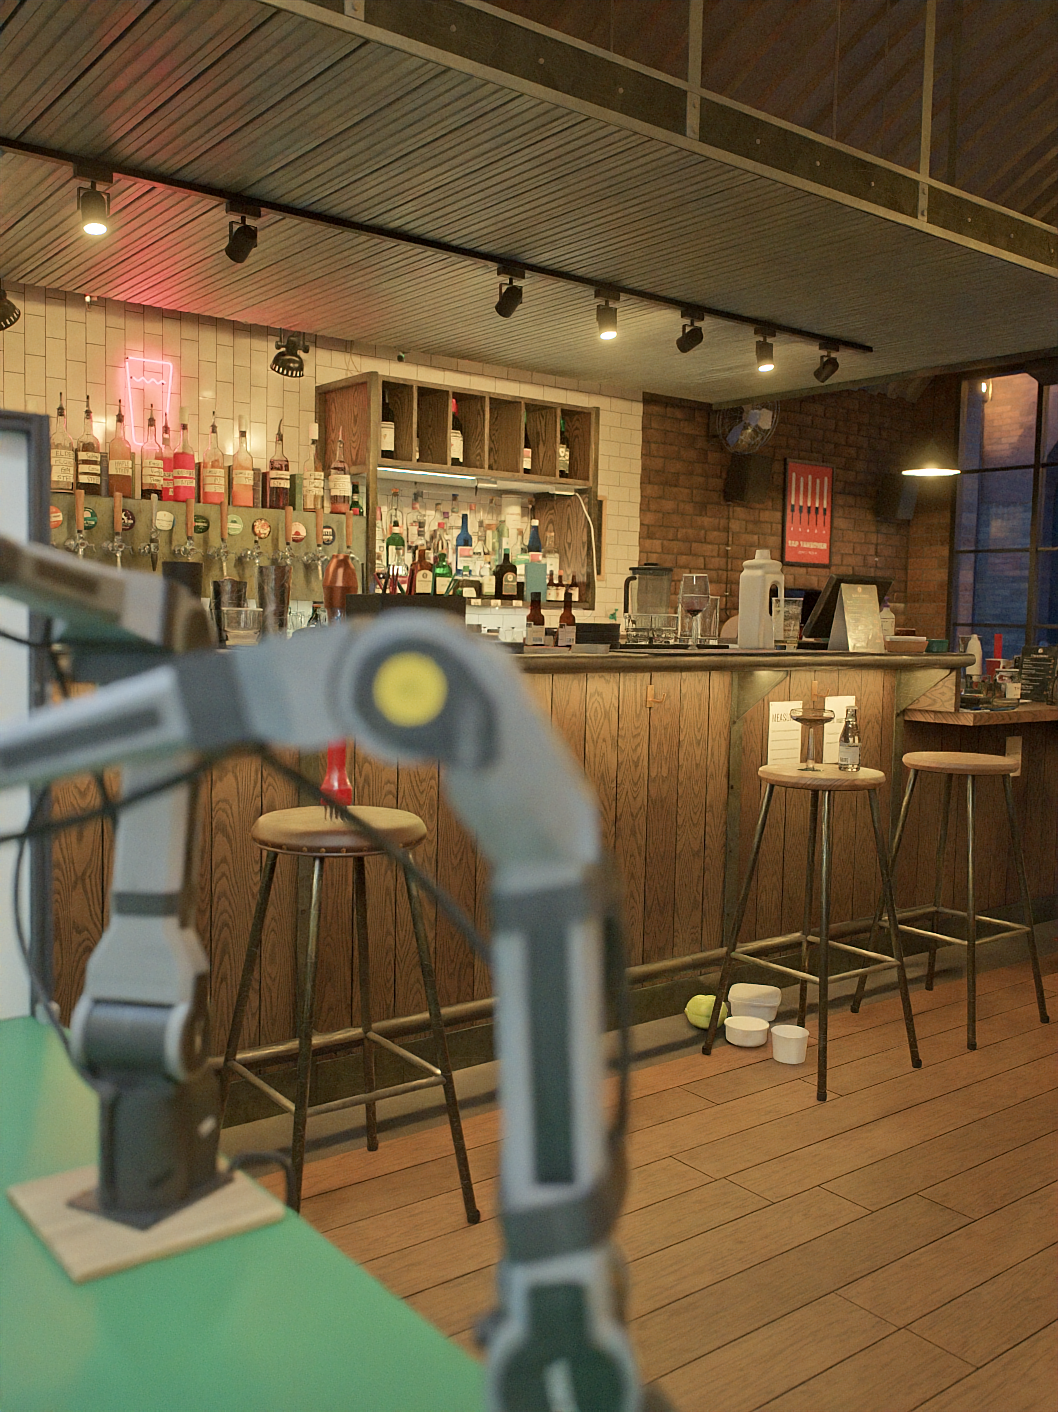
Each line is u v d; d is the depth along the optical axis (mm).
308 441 5543
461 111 2731
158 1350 737
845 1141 2739
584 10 4955
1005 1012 3677
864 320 4537
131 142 2953
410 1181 2501
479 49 2470
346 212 3437
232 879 2710
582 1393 494
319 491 5085
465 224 3520
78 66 2543
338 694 479
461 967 3106
